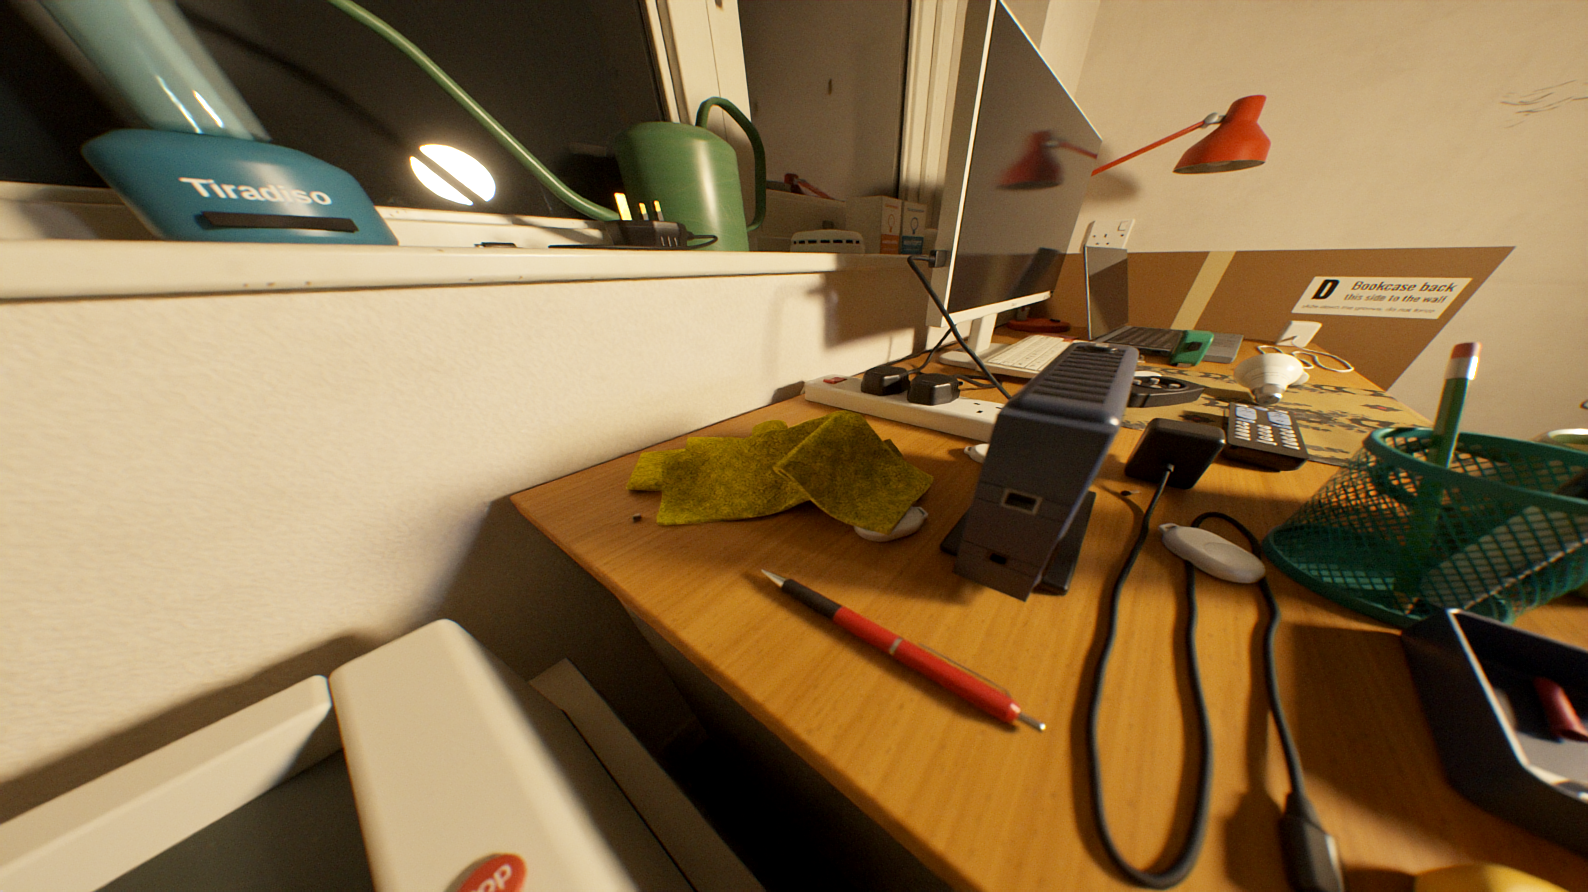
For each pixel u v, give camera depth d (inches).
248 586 8.85
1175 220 35.46
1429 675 6.00
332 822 6.69
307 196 8.32
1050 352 24.50
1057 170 21.14
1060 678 6.34
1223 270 35.12
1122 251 33.65
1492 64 24.18
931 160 32.87
